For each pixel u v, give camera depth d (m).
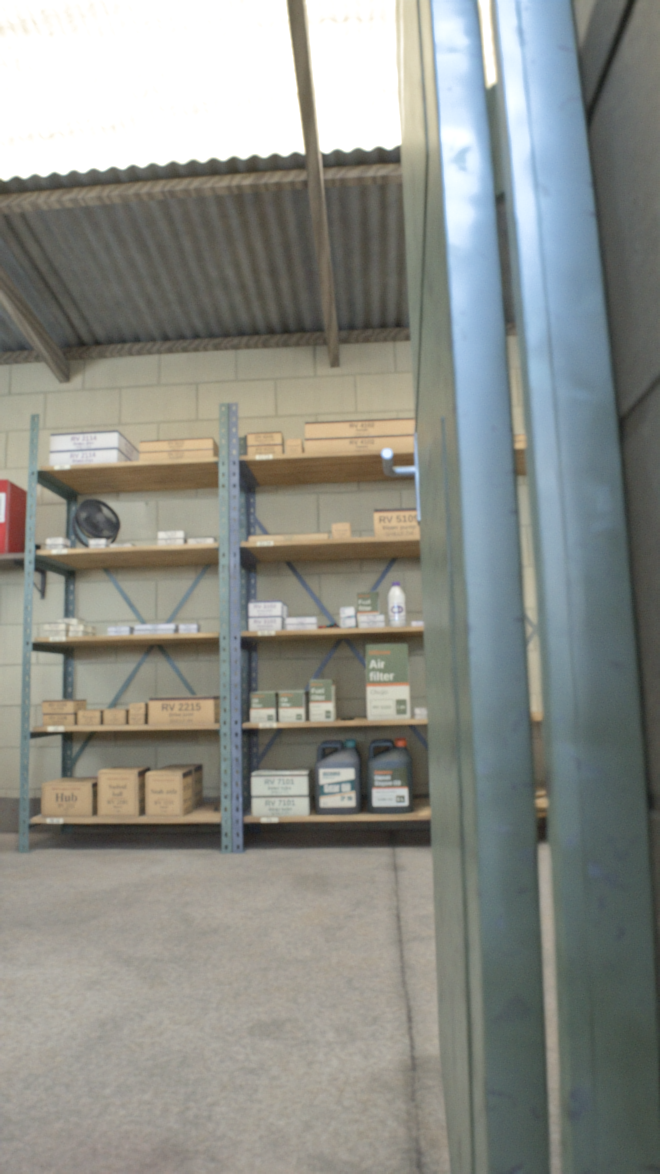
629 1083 0.354
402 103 1.159
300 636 3.188
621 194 0.379
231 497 3.121
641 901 0.366
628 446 0.390
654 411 0.357
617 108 0.376
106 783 3.028
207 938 1.920
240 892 2.358
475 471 0.479
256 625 3.078
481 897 0.444
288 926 2.007
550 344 0.408
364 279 3.276
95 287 3.286
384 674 3.024
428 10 0.535
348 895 2.296
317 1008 1.478
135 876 2.582
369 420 3.172
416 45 0.672
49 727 3.049
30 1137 1.035
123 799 3.014
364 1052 1.288
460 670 0.523
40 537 3.624
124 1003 1.514
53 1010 1.478
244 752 3.416
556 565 0.391
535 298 0.412
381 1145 1.011
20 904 2.244
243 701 3.448
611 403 0.401
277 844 3.078
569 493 0.396
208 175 2.688
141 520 3.603
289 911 2.144
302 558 3.438
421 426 1.083
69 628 3.192
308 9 2.110
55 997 1.544
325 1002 1.506
